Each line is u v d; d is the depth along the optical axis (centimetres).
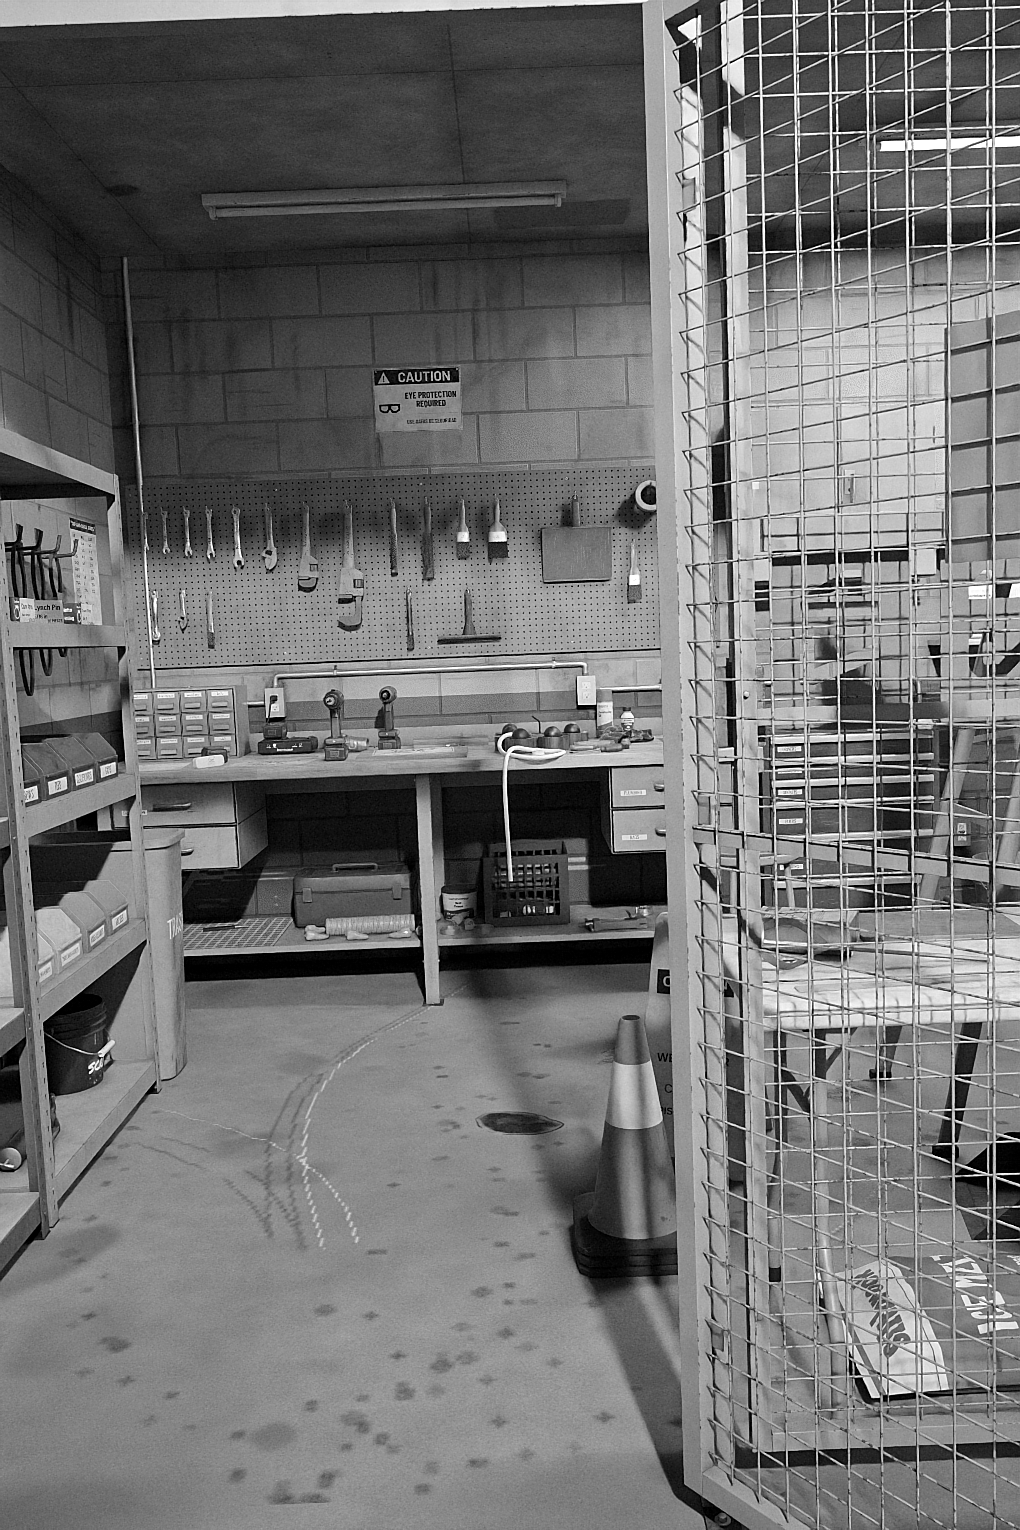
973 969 206.9
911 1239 269.1
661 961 314.7
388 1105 360.2
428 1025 434.7
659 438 169.2
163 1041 385.3
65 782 321.4
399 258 502.3
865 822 483.1
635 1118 262.2
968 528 136.8
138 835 373.1
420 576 513.0
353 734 519.7
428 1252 271.9
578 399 508.5
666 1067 310.3
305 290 503.2
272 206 440.9
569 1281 257.2
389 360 506.3
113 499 363.1
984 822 324.3
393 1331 241.0
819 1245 209.1
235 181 426.4
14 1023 274.3
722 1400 186.2
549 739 463.9
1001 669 521.2
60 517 445.1
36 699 415.9
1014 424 131.5
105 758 352.8
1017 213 492.0
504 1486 195.4
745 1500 175.8
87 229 468.1
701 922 178.8
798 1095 222.0
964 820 522.0
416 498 509.8
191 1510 192.8
